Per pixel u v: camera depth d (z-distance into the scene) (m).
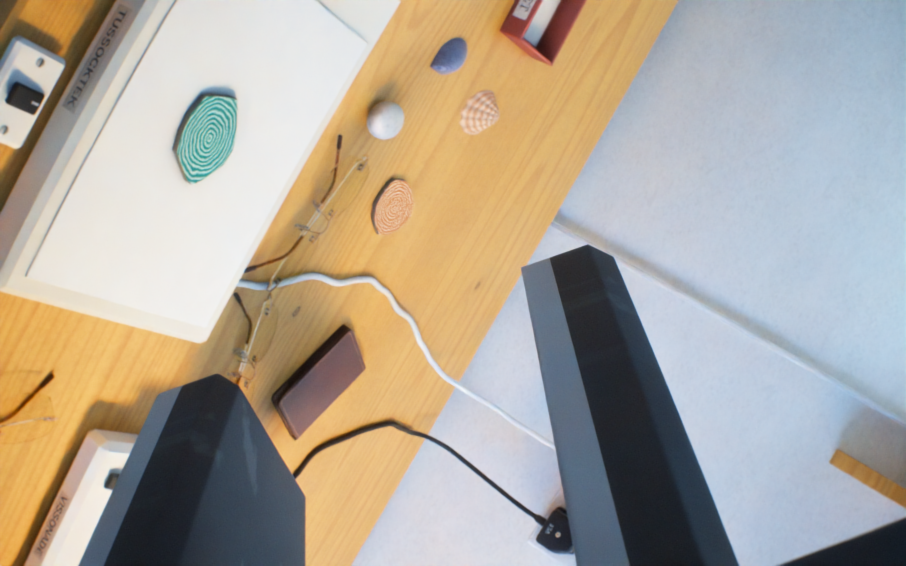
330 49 0.693
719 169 1.162
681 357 1.139
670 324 1.151
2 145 0.557
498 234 1.118
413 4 0.805
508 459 1.200
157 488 0.085
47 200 0.560
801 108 1.134
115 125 0.573
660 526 0.058
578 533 0.060
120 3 0.562
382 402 1.091
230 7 0.600
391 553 1.237
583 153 1.190
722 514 1.084
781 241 1.116
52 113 0.567
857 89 1.110
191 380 0.811
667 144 1.195
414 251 0.994
